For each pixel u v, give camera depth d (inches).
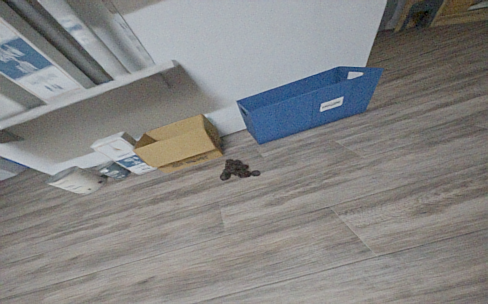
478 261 10.50
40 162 32.13
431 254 11.39
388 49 52.13
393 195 15.35
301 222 15.83
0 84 17.52
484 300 9.26
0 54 14.67
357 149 21.38
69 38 19.11
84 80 18.61
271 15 21.29
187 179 27.05
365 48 27.39
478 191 13.61
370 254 12.36
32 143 28.60
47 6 14.01
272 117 24.48
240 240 16.15
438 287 10.12
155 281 15.37
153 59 22.45
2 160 59.53
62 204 32.60
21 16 15.12
